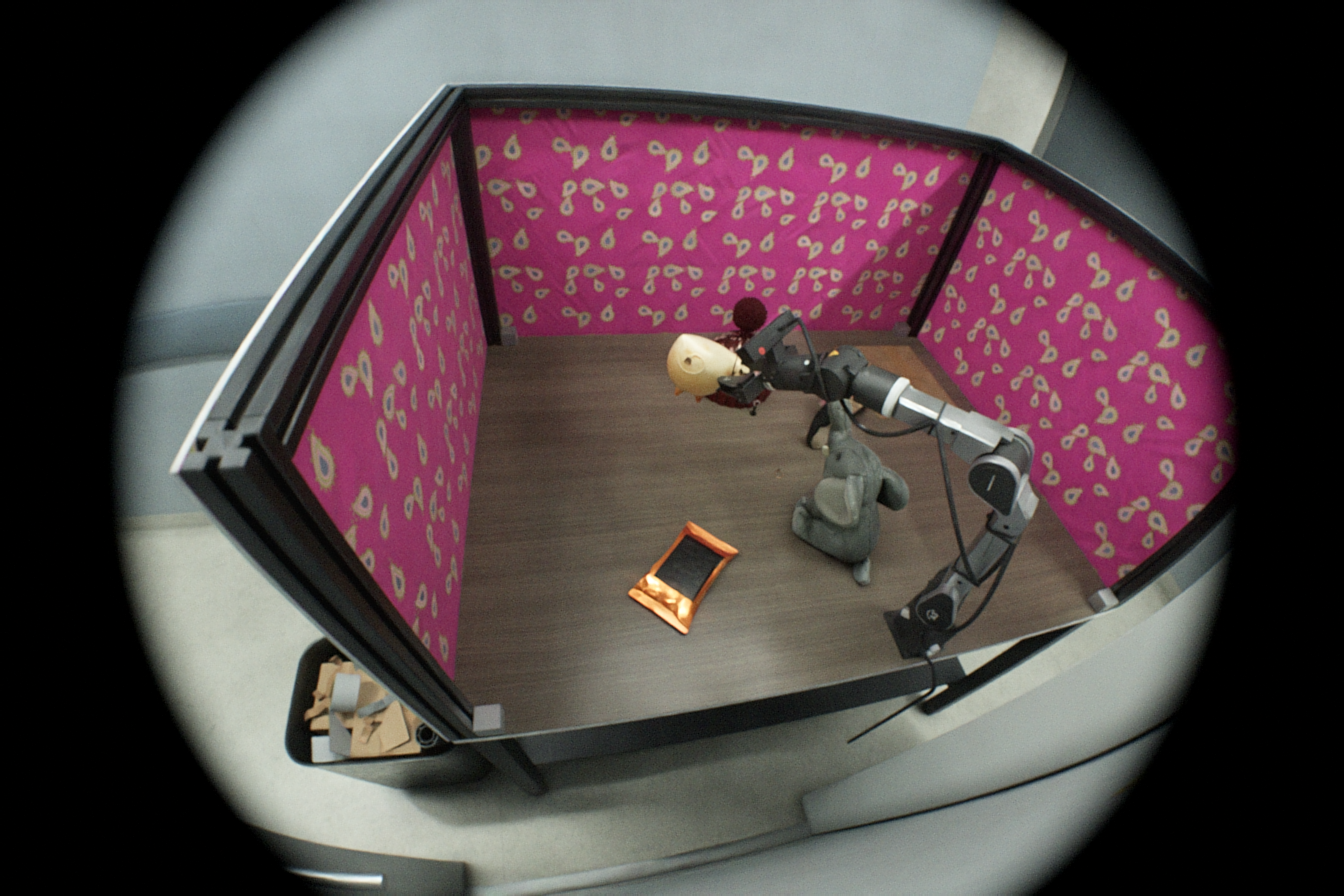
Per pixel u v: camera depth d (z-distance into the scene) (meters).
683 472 1.075
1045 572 0.988
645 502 1.010
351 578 0.369
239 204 0.960
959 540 0.597
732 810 1.316
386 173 0.528
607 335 1.390
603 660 0.789
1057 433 1.088
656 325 1.400
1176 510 0.813
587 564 0.902
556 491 1.006
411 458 0.638
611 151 1.037
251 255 1.054
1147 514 0.877
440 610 0.710
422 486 0.677
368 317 0.513
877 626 0.875
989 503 0.602
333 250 0.399
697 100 0.955
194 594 1.515
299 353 0.300
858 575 0.922
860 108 1.099
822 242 1.296
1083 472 1.025
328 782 1.227
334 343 0.352
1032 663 1.685
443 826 1.206
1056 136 2.213
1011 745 0.617
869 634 0.863
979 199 1.224
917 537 1.020
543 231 1.143
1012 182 1.125
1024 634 0.885
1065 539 1.055
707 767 1.389
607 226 1.163
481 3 0.814
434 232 0.800
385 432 0.551
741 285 1.353
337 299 0.358
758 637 0.841
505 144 0.984
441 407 0.806
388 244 0.473
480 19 0.835
